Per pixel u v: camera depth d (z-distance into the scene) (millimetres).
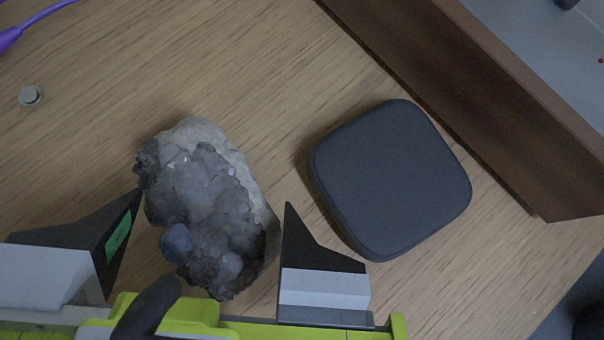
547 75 215
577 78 216
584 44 221
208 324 139
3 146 266
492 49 213
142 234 261
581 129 207
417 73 273
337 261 184
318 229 271
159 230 262
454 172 262
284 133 285
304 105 291
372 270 268
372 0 256
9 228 254
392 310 263
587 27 224
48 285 154
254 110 287
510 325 267
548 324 1082
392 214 252
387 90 299
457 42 224
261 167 278
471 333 264
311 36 304
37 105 274
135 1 299
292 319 167
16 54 281
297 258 182
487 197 286
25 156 266
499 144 257
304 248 190
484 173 290
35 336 149
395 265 270
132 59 288
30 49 283
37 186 262
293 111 289
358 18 281
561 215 258
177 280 87
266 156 280
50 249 167
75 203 261
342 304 172
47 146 268
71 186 264
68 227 183
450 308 266
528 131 229
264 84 292
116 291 251
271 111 288
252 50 297
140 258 257
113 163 270
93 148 271
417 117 269
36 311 147
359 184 255
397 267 270
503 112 235
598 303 1090
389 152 261
